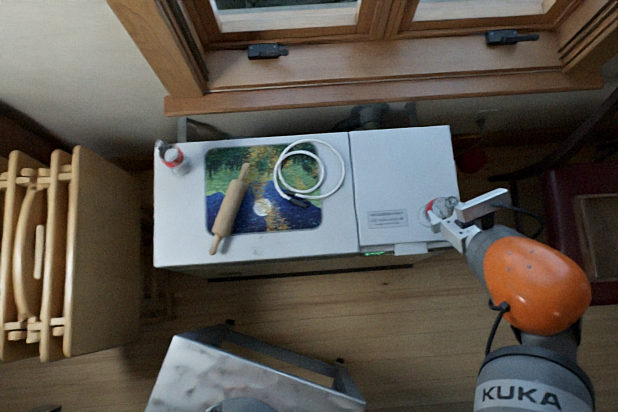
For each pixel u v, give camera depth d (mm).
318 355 1669
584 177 1348
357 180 1133
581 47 1151
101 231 1145
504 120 1612
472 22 1221
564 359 556
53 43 964
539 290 609
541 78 1248
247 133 1558
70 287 997
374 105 1388
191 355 1025
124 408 1624
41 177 1088
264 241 1098
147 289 1716
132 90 1195
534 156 1844
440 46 1242
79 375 1647
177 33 963
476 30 1236
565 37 1215
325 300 1712
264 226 1105
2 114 1226
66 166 1068
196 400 1004
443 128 1165
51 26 907
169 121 1409
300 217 1110
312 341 1679
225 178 1130
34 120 1329
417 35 1239
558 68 1248
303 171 1136
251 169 1136
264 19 1197
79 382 1642
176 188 1125
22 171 1067
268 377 1016
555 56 1239
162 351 1668
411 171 1139
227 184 1127
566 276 605
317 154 1146
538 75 1250
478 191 1810
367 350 1674
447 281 1731
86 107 1271
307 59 1231
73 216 1032
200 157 1143
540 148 1852
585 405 524
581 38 1135
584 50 1149
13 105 1227
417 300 1715
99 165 1161
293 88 1235
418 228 1107
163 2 863
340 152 1149
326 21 1197
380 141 1156
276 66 1225
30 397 1630
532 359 557
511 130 1722
